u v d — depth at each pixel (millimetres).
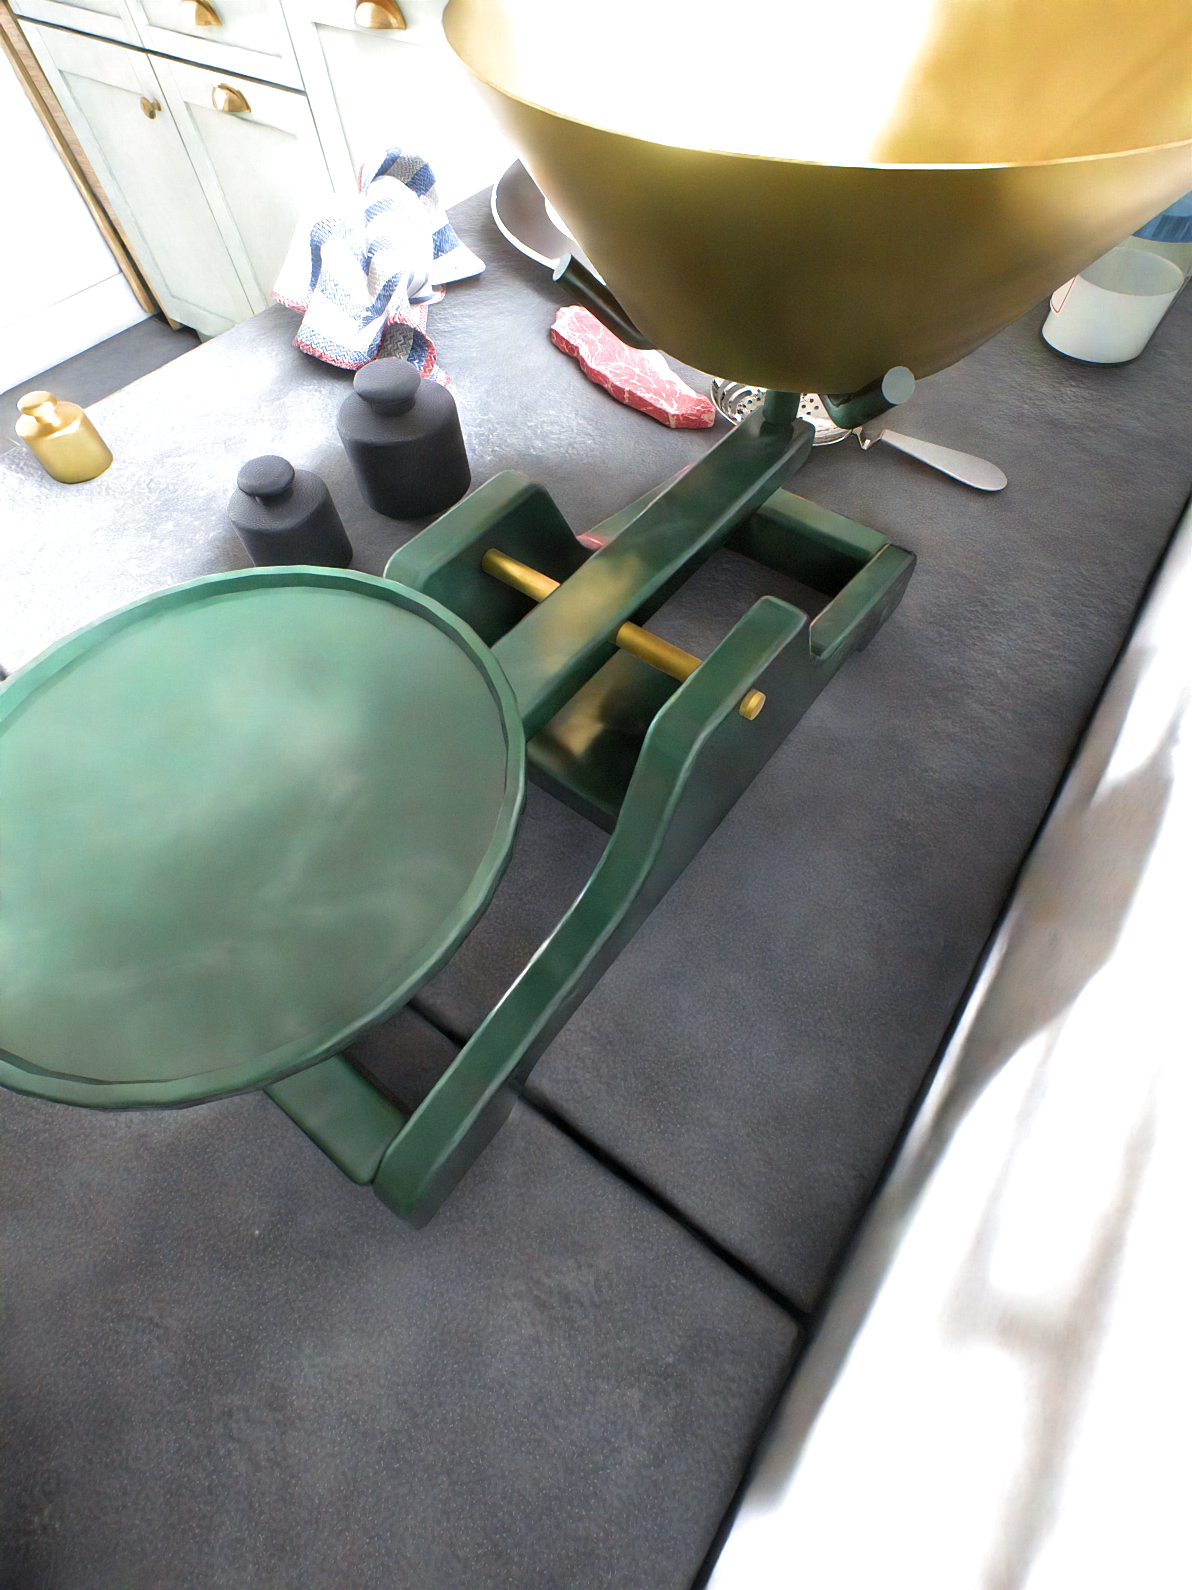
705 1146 213
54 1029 108
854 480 371
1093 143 190
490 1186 209
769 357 170
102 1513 174
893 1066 223
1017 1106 154
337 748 134
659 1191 208
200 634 150
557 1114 220
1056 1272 108
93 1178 212
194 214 1671
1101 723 278
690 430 396
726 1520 178
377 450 329
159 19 1330
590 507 364
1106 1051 132
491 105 143
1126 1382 84
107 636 149
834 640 253
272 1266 200
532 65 189
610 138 123
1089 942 168
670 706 175
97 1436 182
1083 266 153
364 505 369
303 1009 109
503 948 246
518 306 470
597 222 151
